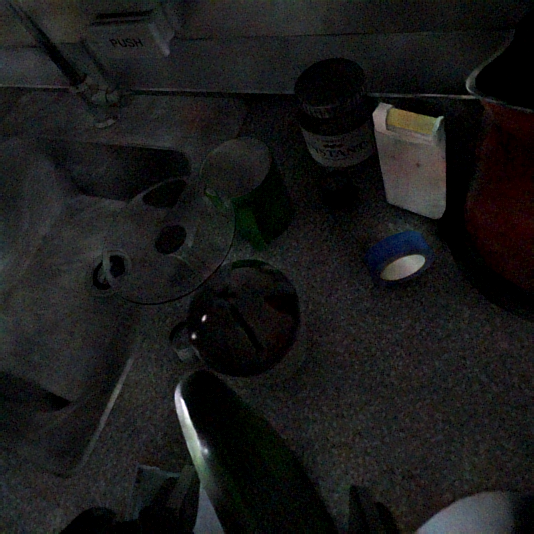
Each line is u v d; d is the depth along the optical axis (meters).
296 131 0.602
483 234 0.378
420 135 0.381
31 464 0.461
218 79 0.676
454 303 0.420
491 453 0.351
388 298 0.442
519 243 0.343
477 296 0.417
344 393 0.407
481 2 0.452
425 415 0.378
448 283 0.432
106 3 0.493
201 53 0.642
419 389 0.390
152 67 0.707
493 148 0.314
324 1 0.513
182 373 0.465
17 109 0.849
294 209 0.527
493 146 0.313
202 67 0.666
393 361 0.409
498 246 0.366
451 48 0.498
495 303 0.405
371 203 0.506
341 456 0.381
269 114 0.635
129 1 0.479
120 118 0.732
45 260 0.850
